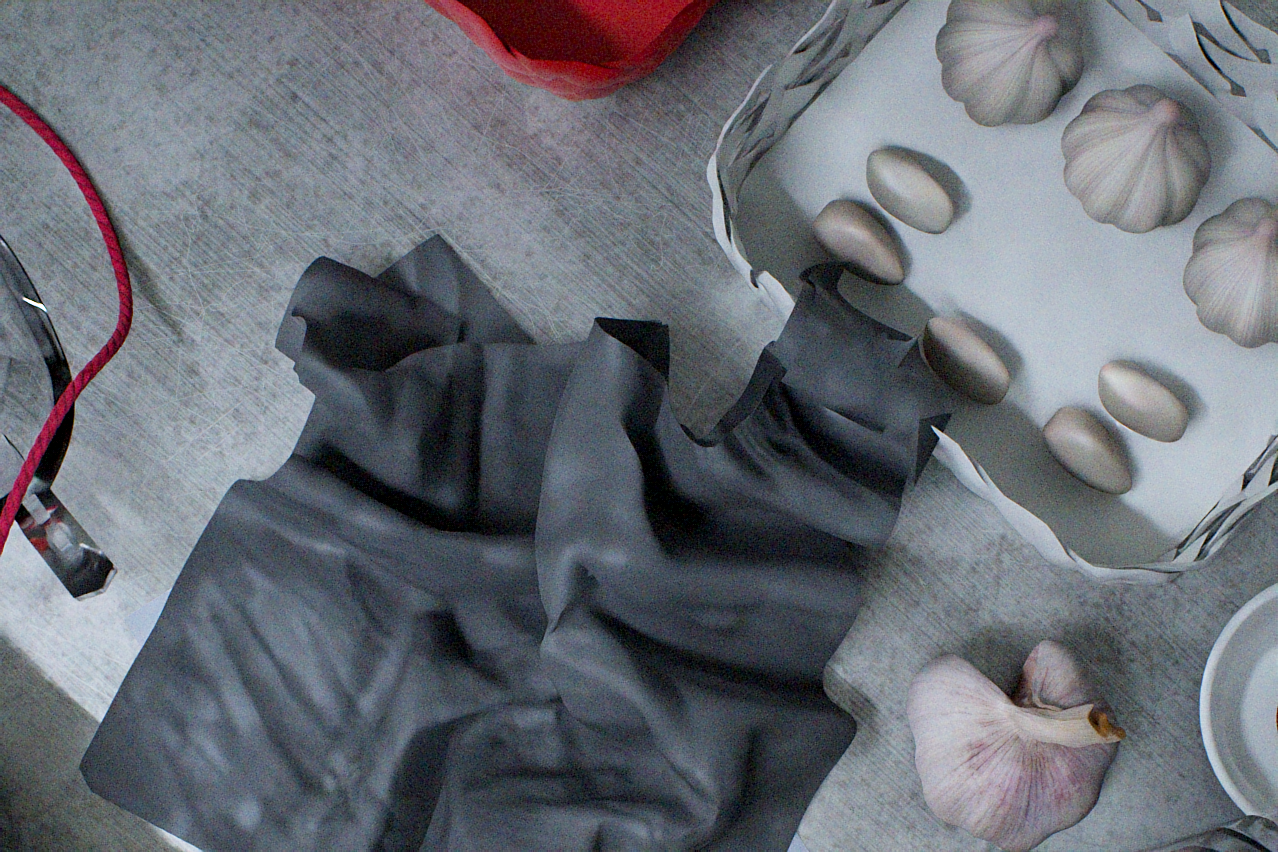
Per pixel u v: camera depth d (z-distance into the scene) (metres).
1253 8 0.918
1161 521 0.901
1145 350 0.905
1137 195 0.881
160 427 0.906
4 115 0.914
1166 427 0.893
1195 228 0.908
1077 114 0.911
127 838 0.896
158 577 0.902
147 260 0.910
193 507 0.904
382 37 0.916
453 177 0.913
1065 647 0.877
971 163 0.909
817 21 0.917
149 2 0.917
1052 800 0.863
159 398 0.907
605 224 0.912
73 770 0.898
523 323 0.909
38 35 0.916
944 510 0.905
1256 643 0.887
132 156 0.913
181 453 0.905
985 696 0.860
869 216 0.900
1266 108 0.894
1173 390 0.904
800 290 0.906
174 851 0.896
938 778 0.867
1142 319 0.906
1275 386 0.904
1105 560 0.900
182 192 0.912
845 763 0.899
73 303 0.909
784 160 0.909
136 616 0.901
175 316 0.909
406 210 0.912
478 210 0.912
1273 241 0.869
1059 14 0.887
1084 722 0.831
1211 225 0.887
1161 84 0.912
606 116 0.914
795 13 0.917
